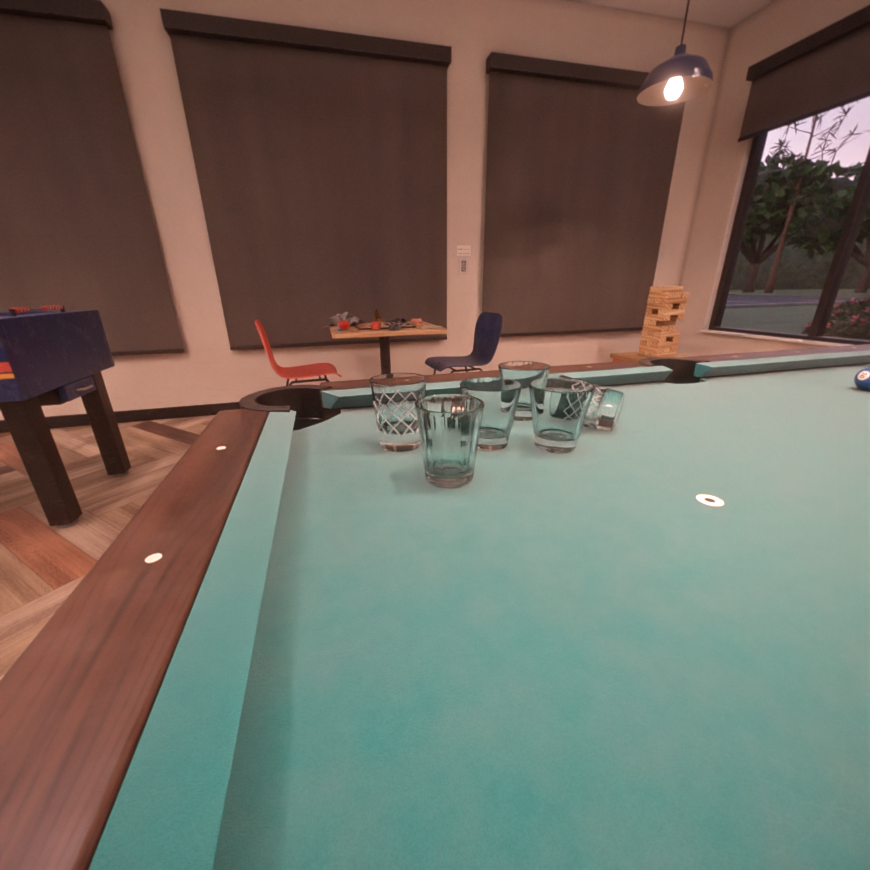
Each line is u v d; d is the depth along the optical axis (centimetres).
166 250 291.8
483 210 338.0
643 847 18.3
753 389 95.6
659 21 321.7
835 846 18.2
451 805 19.9
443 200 323.0
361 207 309.9
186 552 33.0
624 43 320.8
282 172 289.5
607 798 20.0
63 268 276.6
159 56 255.5
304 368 290.2
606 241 370.5
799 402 84.8
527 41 303.5
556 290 374.4
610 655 27.8
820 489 49.4
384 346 284.2
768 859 17.8
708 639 28.9
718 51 341.4
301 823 19.3
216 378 330.8
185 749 19.0
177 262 296.1
